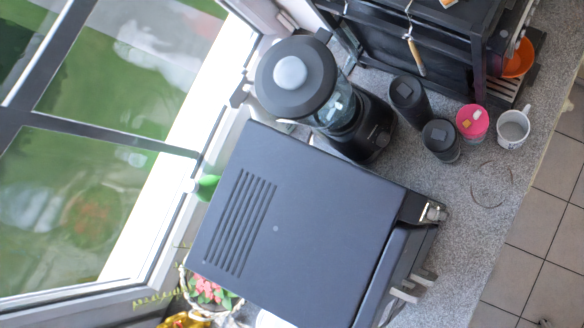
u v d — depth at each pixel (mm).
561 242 1840
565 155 1880
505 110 1007
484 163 1007
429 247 950
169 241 889
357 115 854
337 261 604
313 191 614
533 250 1837
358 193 614
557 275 1826
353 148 889
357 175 617
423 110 838
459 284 978
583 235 1843
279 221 609
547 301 1814
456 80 918
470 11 591
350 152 901
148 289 872
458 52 682
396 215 613
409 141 1013
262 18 880
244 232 608
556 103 1023
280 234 607
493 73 777
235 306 862
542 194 1862
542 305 1812
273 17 915
